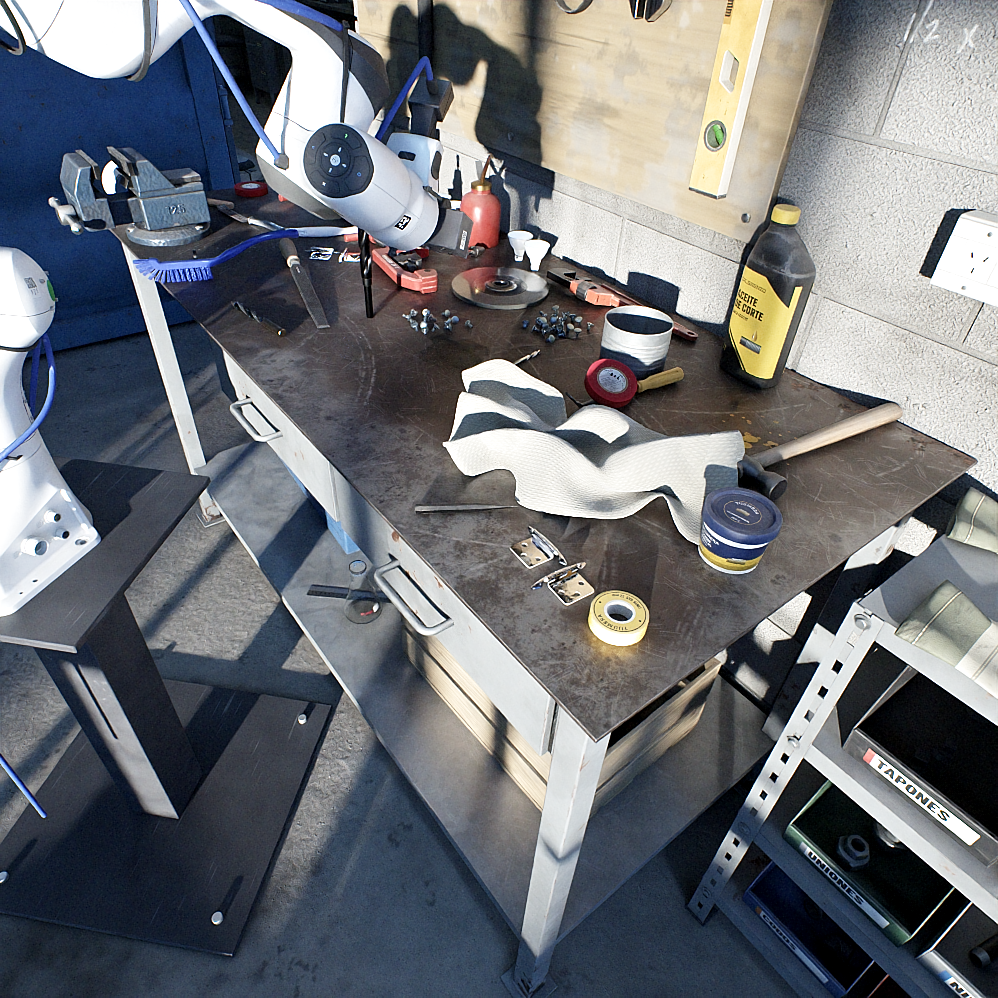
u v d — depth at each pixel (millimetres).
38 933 1214
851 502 834
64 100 2362
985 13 750
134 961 1189
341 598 1580
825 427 924
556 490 783
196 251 1345
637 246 1247
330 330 1115
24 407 841
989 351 866
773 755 956
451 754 1297
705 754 1322
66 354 2770
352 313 1167
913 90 828
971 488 897
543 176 1371
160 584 1854
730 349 1047
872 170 897
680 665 634
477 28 1340
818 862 989
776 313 960
